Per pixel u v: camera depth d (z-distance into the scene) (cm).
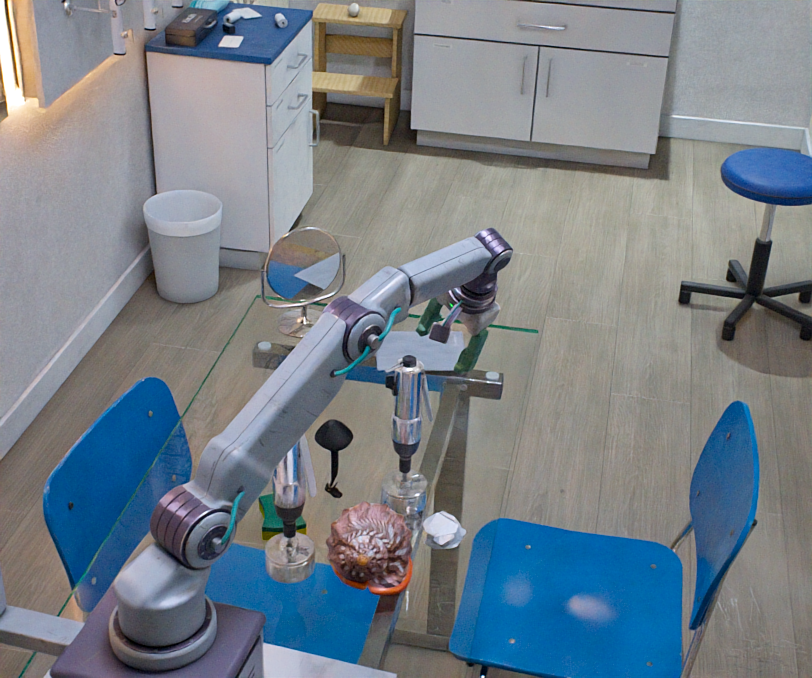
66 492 205.8
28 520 321.3
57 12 324.3
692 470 348.9
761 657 289.6
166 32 402.0
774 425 369.0
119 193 402.0
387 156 527.5
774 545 323.2
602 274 445.0
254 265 437.2
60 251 364.7
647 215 487.5
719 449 232.1
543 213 485.8
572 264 450.7
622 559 247.6
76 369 381.1
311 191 472.0
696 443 359.9
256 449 148.8
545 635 229.8
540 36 499.4
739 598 305.9
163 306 415.0
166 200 418.6
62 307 370.9
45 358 364.0
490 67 509.4
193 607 148.4
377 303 154.3
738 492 215.0
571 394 379.0
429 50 510.6
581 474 345.4
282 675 177.9
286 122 425.3
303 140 450.8
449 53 509.7
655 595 239.7
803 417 373.1
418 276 157.7
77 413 361.7
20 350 347.9
